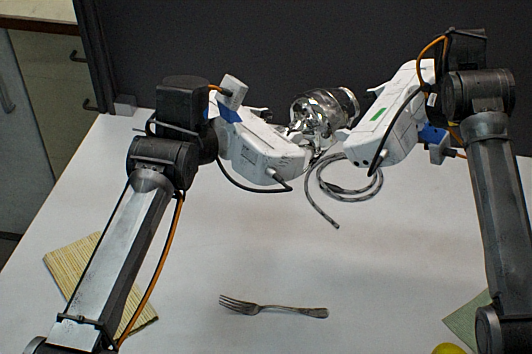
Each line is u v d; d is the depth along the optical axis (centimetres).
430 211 145.4
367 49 147.1
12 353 125.3
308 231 142.8
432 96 95.0
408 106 98.7
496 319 75.7
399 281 133.4
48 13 176.7
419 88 94.4
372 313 128.6
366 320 127.6
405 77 104.9
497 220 79.5
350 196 149.1
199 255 139.4
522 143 153.7
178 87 90.6
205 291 133.3
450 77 86.1
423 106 100.6
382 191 149.8
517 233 78.9
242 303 131.1
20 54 186.3
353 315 128.4
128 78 167.1
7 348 126.1
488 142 83.0
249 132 100.9
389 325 126.7
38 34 180.5
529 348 75.1
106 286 75.9
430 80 101.0
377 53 147.1
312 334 125.9
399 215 144.9
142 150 87.3
